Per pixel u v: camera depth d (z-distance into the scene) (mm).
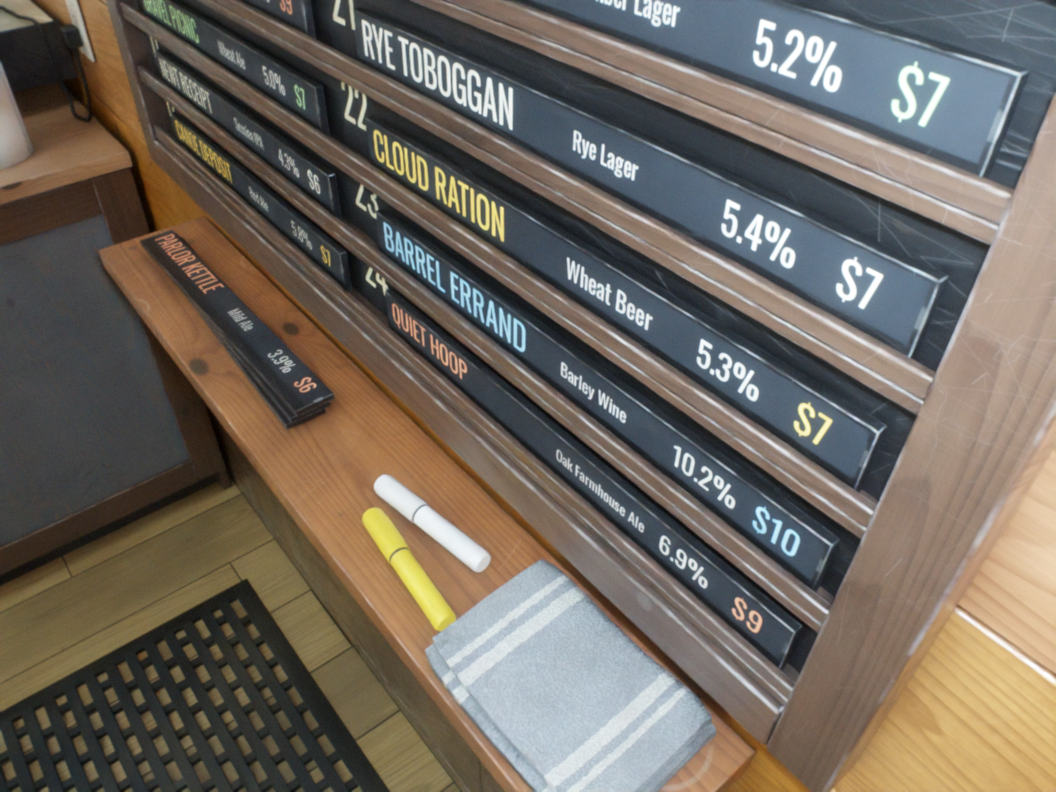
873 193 307
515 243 532
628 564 569
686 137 397
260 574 1800
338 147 665
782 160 359
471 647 636
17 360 1476
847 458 383
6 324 1430
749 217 371
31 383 1517
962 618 399
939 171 283
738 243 382
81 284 1481
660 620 554
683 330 438
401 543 717
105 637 1670
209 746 1489
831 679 435
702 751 597
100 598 1743
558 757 568
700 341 431
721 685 527
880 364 336
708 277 396
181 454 1830
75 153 1387
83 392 1596
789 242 359
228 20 794
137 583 1775
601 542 588
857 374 348
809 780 491
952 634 408
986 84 266
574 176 450
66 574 1788
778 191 367
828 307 357
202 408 1794
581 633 643
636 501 546
